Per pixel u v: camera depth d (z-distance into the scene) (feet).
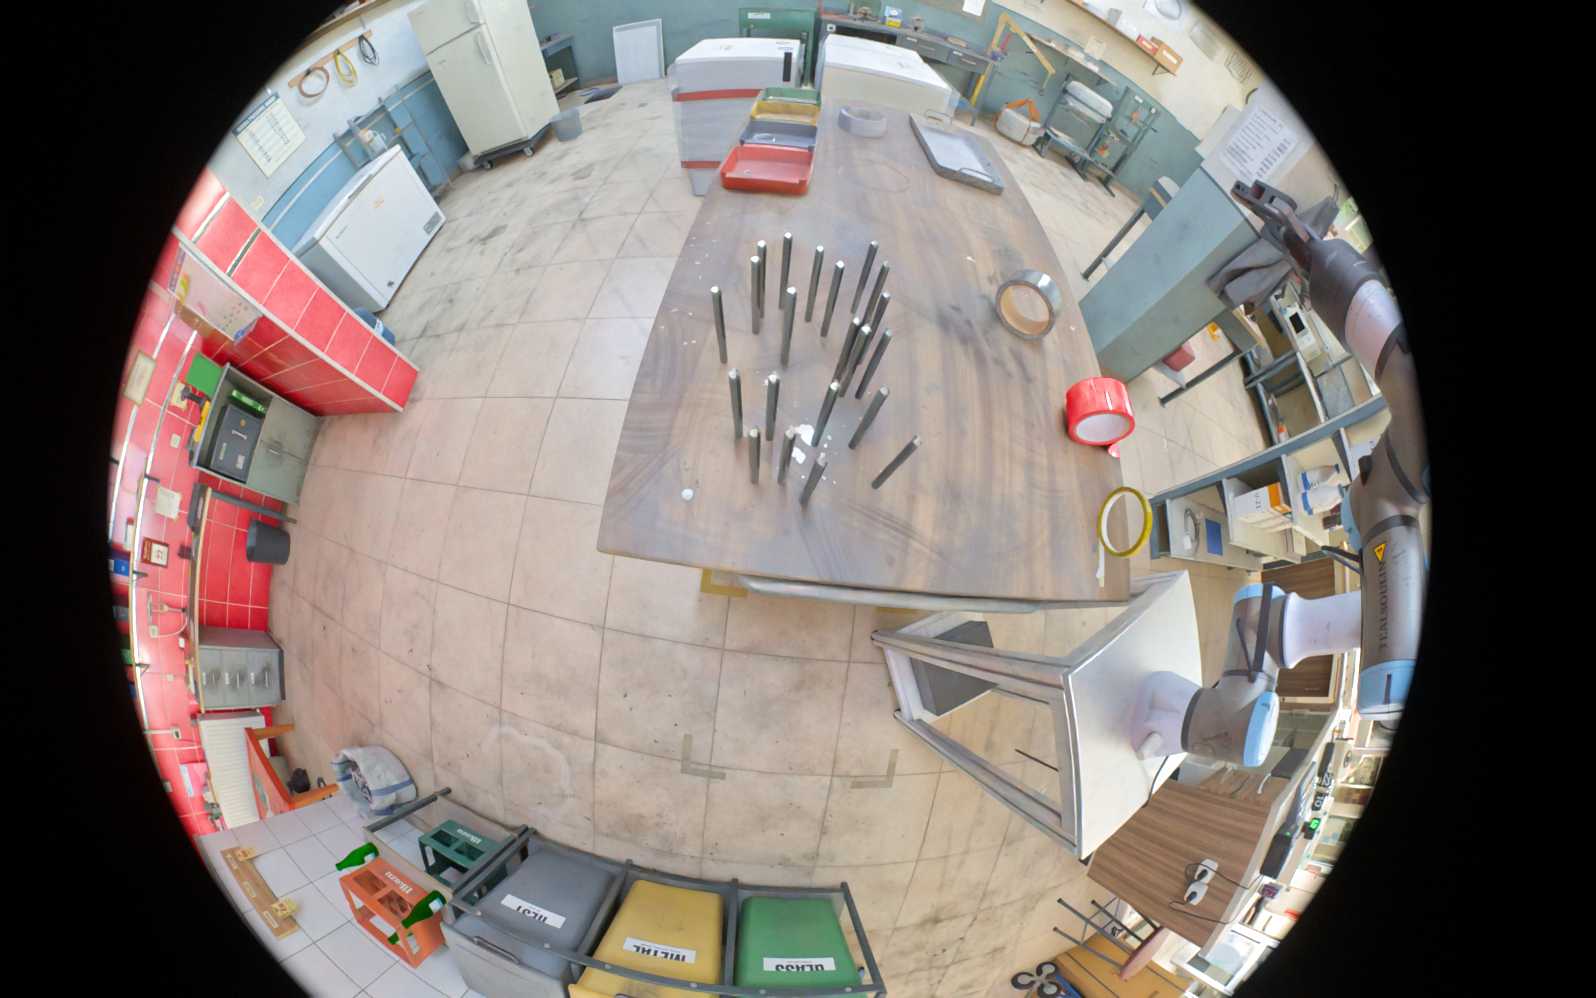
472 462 4.182
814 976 1.716
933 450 1.339
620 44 5.890
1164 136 4.058
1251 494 2.345
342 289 3.712
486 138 4.954
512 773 3.353
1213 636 3.922
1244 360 6.166
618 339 4.610
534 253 5.057
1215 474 2.932
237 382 1.930
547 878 2.443
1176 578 1.210
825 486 1.294
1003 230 1.717
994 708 3.742
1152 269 2.858
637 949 1.823
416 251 4.990
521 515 4.059
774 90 1.989
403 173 3.432
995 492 1.315
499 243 5.177
